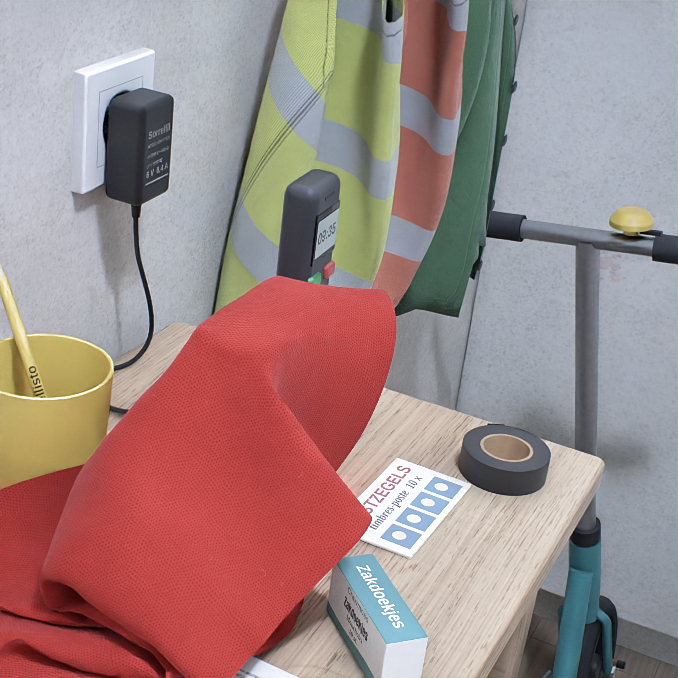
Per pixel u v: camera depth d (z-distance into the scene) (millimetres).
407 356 1752
